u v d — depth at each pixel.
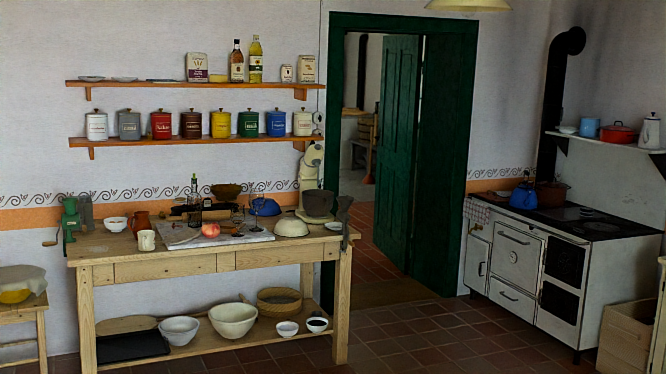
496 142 4.564
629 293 3.722
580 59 4.280
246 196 3.879
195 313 3.737
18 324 3.499
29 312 3.212
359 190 8.092
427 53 4.655
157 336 3.473
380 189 5.690
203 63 3.459
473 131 4.462
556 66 4.236
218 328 3.423
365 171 9.358
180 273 3.134
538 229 3.899
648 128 3.604
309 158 3.630
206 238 3.197
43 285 3.238
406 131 4.989
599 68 4.134
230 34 3.631
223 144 3.752
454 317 4.327
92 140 3.299
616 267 3.630
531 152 4.715
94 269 2.960
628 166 3.919
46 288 3.519
